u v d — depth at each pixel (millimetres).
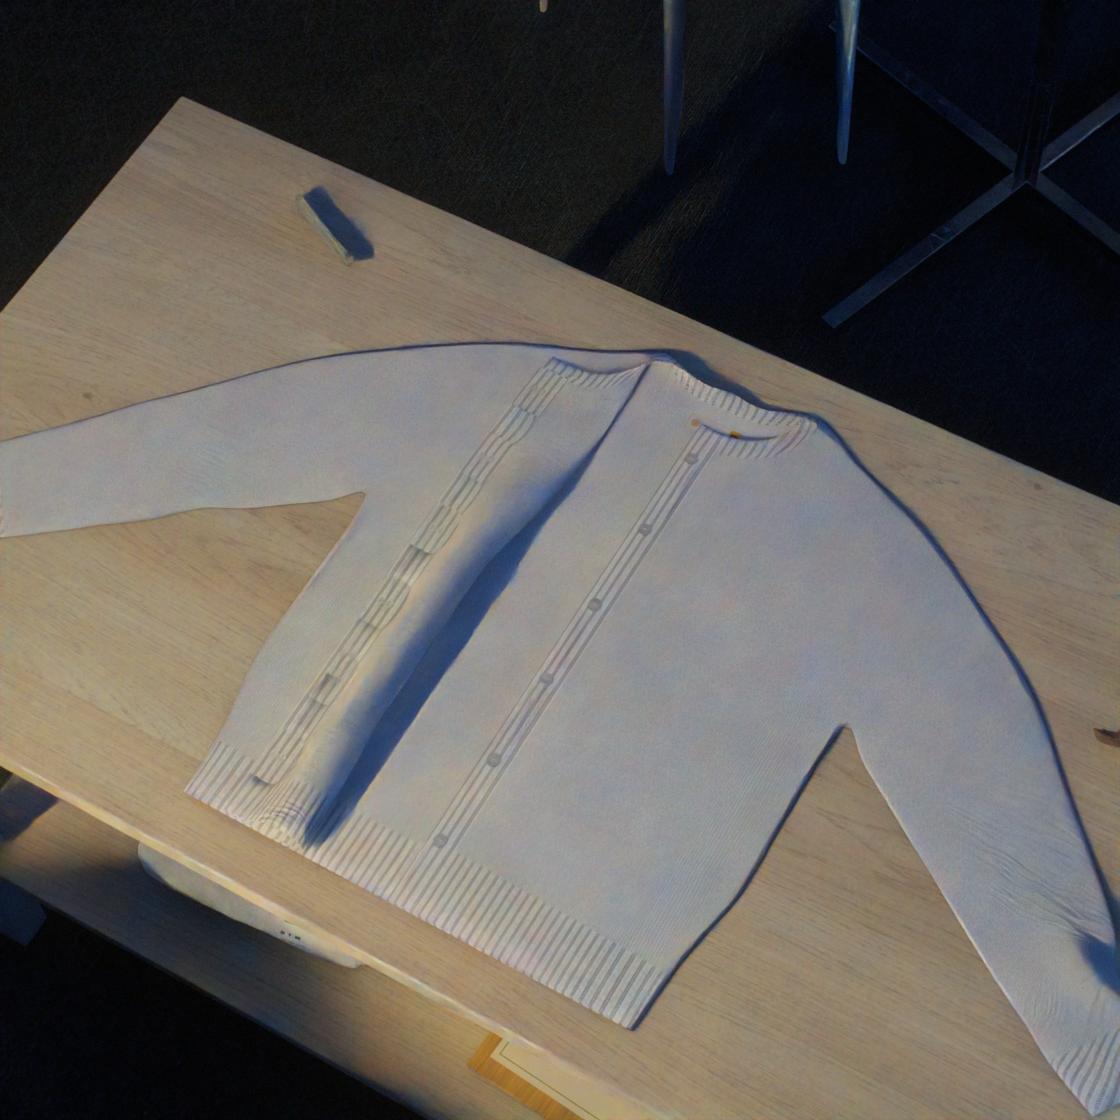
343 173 2464
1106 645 2165
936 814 2086
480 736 2144
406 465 2283
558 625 2195
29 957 2866
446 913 2058
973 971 2021
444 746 2140
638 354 2336
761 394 2311
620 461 2279
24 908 2823
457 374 2331
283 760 2136
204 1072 2788
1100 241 3270
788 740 2127
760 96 3465
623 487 2264
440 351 2347
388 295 2386
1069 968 2006
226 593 2228
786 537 2227
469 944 2048
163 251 2424
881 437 2282
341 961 2591
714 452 2275
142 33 3571
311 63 3529
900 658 2161
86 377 2353
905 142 3413
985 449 2271
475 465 2276
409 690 2169
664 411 2304
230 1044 2804
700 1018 2010
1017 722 2126
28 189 3436
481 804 2108
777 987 2021
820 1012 2009
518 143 3441
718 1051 1996
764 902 2058
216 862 2097
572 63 3509
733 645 2174
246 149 2484
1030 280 3288
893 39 3507
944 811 2087
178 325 2379
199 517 2269
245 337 2369
